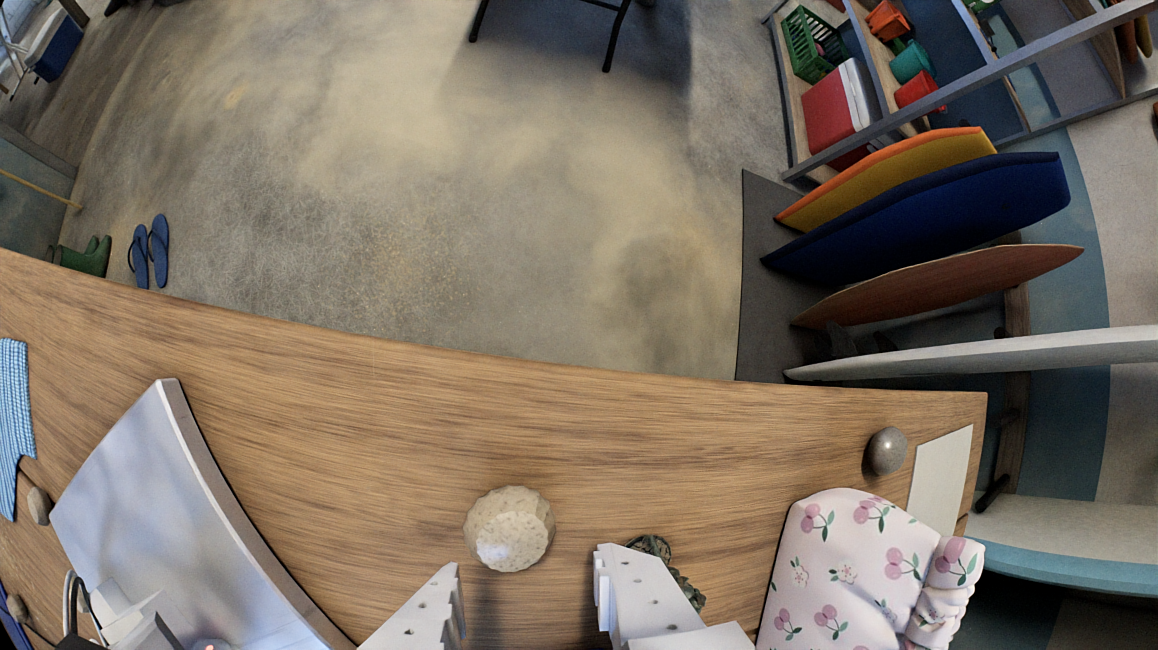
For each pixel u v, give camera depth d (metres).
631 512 0.138
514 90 1.070
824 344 1.206
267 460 0.097
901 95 0.855
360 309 0.886
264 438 0.098
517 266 1.029
